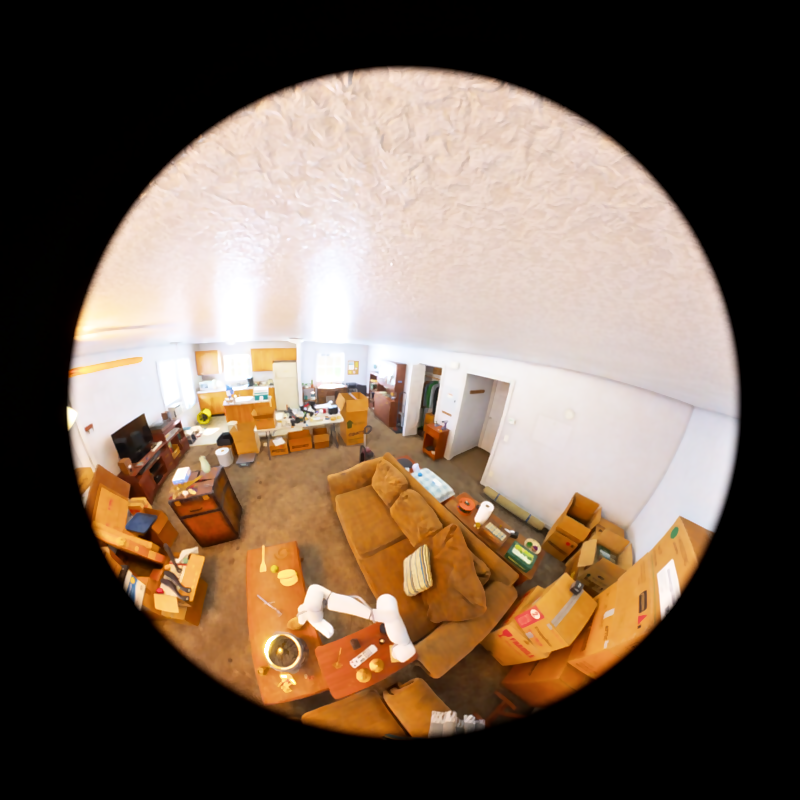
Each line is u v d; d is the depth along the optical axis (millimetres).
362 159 53
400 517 1632
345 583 1337
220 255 124
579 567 1063
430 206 94
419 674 563
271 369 5083
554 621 439
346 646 539
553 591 619
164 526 867
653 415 978
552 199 55
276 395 5057
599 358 526
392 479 2018
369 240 148
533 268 147
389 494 1889
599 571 793
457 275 214
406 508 1661
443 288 273
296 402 5511
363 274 242
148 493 1090
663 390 619
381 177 68
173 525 1081
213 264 137
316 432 3900
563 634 347
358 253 176
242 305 379
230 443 2705
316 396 6577
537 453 2247
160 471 1584
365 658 478
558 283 157
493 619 697
